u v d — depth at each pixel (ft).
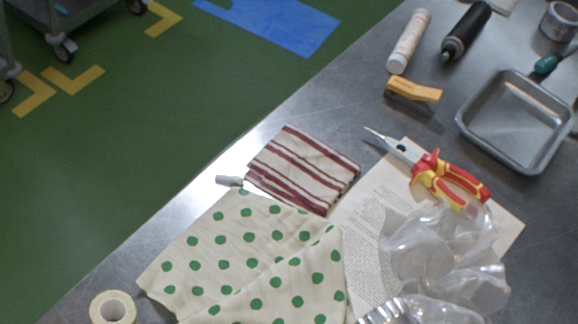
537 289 2.609
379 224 2.704
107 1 6.767
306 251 2.488
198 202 2.701
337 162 2.812
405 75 3.140
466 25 3.179
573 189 2.880
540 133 3.026
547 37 3.406
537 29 3.432
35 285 5.766
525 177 2.888
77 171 6.359
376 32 3.281
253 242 2.599
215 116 6.783
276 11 7.635
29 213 6.108
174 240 2.605
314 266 2.454
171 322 2.447
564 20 3.269
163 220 2.651
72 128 6.610
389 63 3.098
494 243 2.700
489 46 3.311
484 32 3.366
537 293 2.600
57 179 6.304
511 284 2.612
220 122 6.748
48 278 5.804
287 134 2.877
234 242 2.607
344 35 7.532
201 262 2.567
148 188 6.307
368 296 2.543
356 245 2.648
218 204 2.687
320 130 2.925
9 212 6.103
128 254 2.570
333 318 2.386
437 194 2.750
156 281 2.515
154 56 7.160
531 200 2.827
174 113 6.772
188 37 7.339
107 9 7.511
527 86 3.104
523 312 2.554
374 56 3.189
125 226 6.094
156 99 6.852
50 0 6.081
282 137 2.875
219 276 2.543
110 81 6.945
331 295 2.432
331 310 2.413
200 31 7.400
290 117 2.951
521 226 2.753
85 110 6.732
